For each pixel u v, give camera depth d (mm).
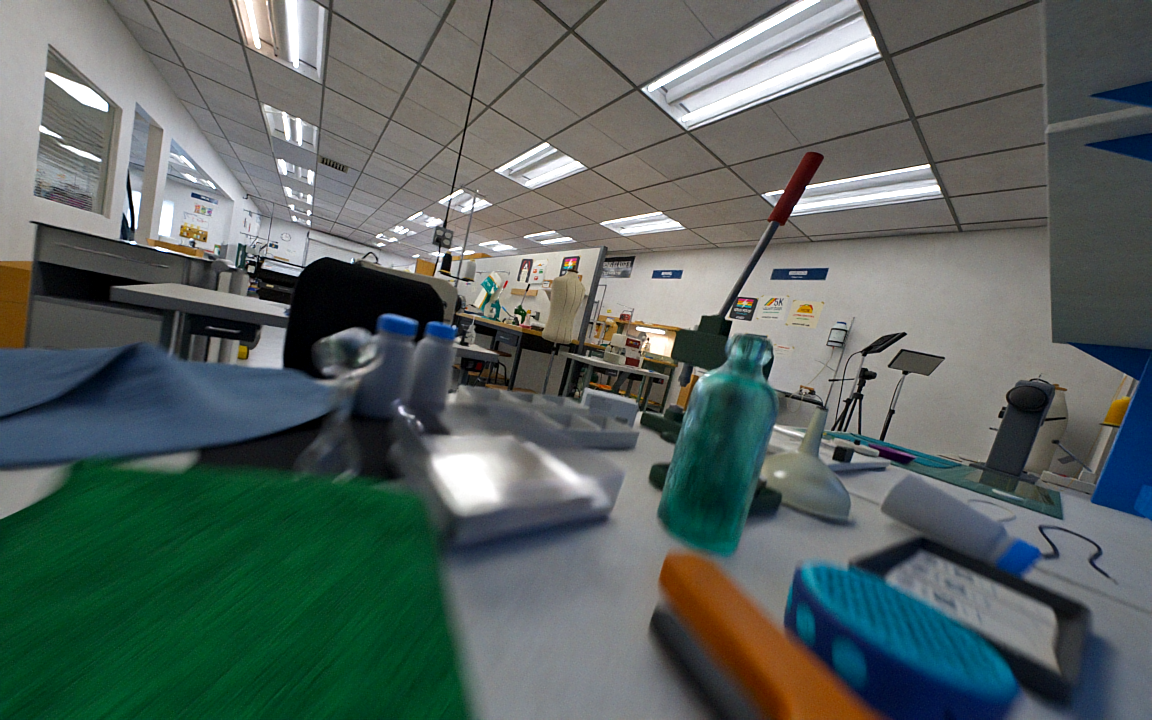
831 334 3980
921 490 413
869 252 3932
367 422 365
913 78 1980
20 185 2438
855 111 2297
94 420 245
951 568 336
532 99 2943
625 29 2104
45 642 86
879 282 3827
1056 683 190
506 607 172
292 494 159
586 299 3731
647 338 5670
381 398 383
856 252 4025
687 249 5811
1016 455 1484
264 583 117
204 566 117
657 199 4246
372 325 1145
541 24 2202
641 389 5362
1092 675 229
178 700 82
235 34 3022
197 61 3597
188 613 101
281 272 6390
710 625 172
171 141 4818
